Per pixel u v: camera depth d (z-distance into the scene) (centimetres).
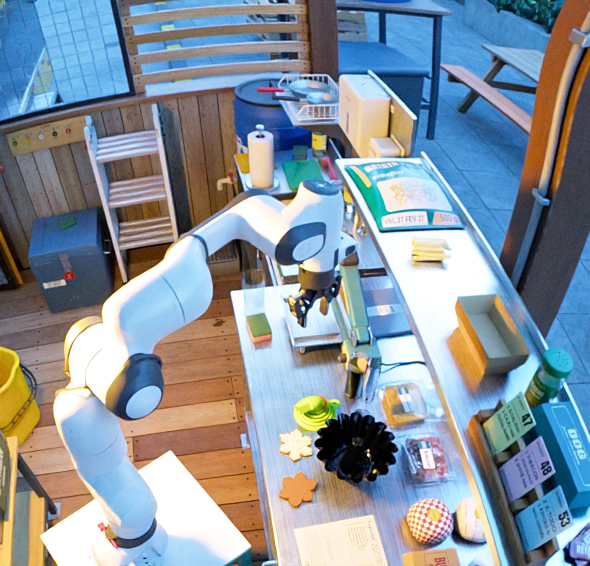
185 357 292.1
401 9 255.8
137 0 194.3
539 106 79.1
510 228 112.8
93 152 242.1
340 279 116.5
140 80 239.5
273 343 176.6
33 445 279.5
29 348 309.4
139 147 249.3
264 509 221.7
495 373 105.5
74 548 157.9
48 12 743.5
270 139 199.5
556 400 101.5
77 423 99.7
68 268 288.6
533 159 91.6
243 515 249.4
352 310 160.0
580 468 87.1
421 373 165.4
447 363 108.1
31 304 325.6
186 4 612.5
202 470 261.5
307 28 211.1
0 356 258.6
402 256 123.0
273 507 152.0
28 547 235.9
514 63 315.9
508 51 331.2
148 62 230.0
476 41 512.6
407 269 120.9
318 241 96.6
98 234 286.2
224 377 284.1
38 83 464.2
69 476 268.9
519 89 362.0
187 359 291.4
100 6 723.1
